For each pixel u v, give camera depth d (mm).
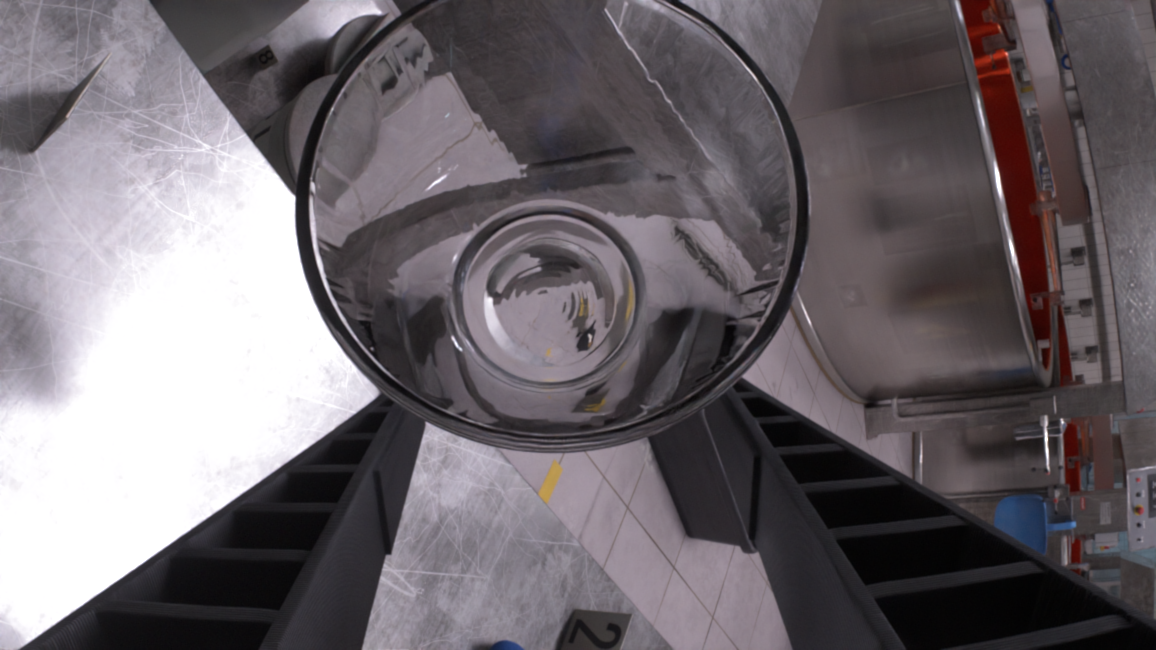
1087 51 3133
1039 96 3333
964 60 2515
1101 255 6192
